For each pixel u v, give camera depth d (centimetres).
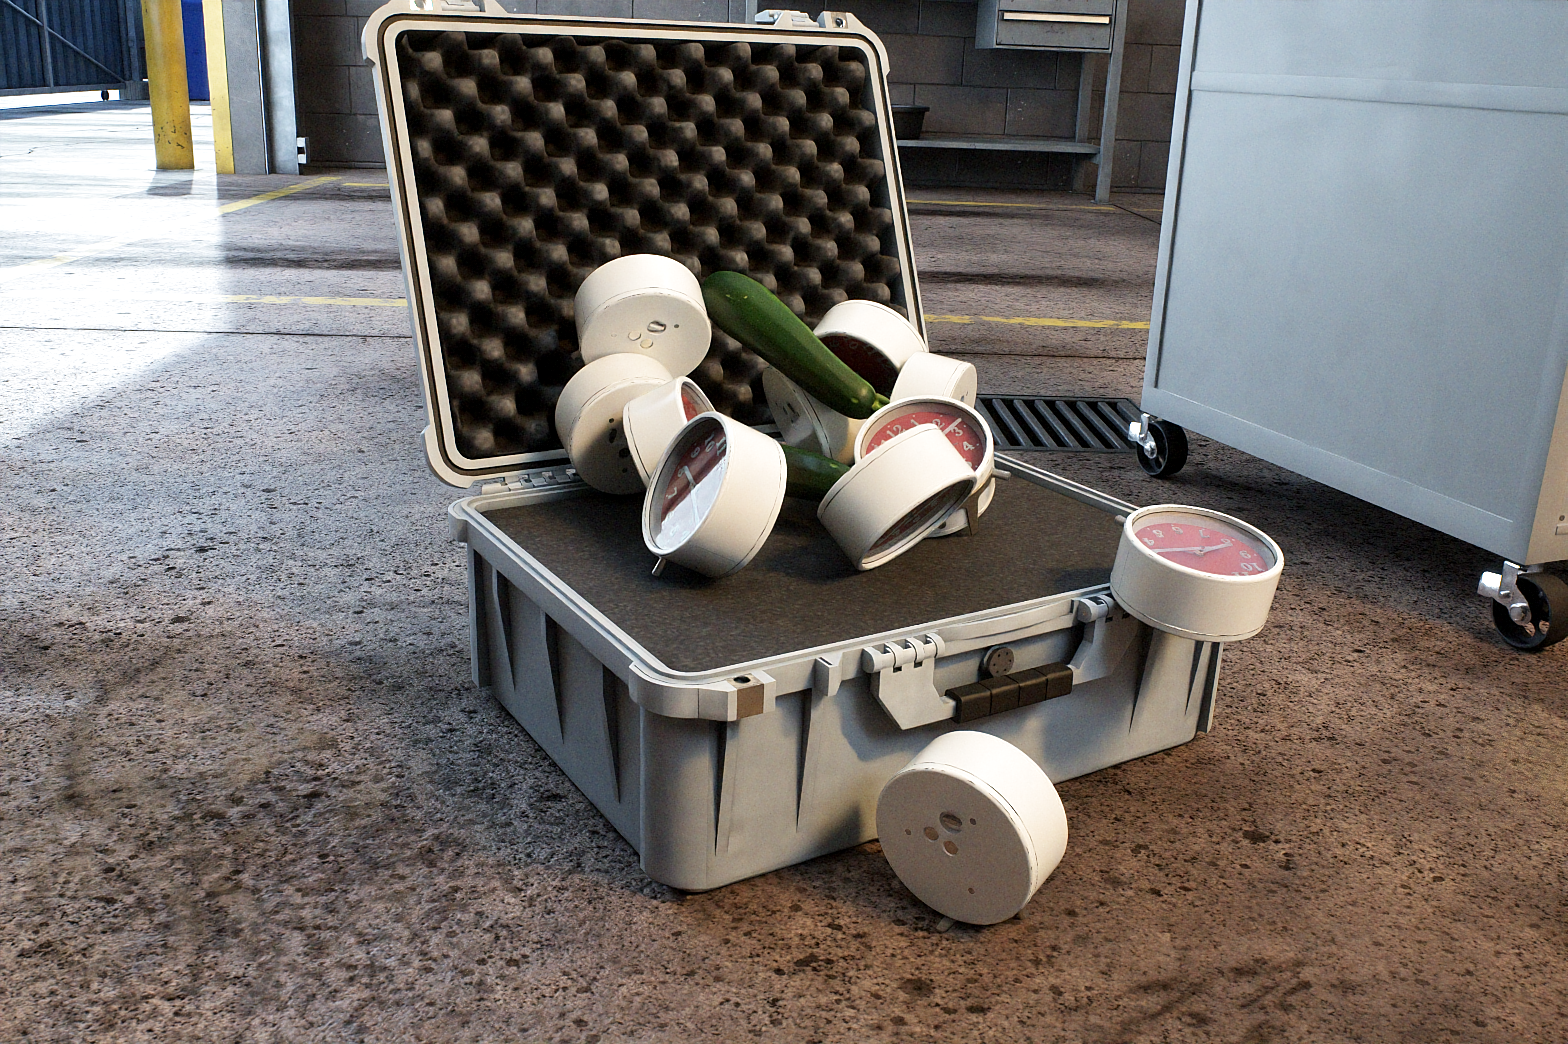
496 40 119.5
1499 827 100.3
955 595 98.8
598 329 113.0
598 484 115.8
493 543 104.1
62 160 598.6
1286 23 154.1
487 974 80.7
